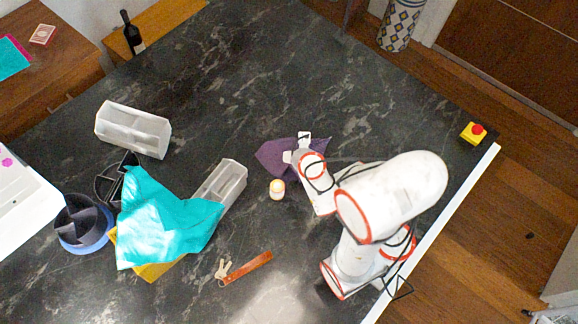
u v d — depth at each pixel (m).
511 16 2.244
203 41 1.699
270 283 1.268
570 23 2.075
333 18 2.624
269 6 1.808
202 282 1.260
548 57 2.267
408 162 0.755
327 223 1.365
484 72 2.602
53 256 1.276
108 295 1.231
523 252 2.133
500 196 2.272
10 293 1.222
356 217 0.735
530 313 1.946
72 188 1.379
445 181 0.771
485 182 2.306
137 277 1.258
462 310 1.986
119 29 2.102
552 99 2.424
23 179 1.176
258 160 1.460
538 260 2.117
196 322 1.208
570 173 2.358
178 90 1.576
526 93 2.509
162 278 1.260
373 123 1.555
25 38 1.576
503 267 2.092
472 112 2.521
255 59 1.669
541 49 2.261
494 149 1.531
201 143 1.480
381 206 0.711
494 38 2.398
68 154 1.436
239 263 1.292
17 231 1.301
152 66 1.627
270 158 1.460
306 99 1.591
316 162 0.925
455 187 1.449
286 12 1.797
